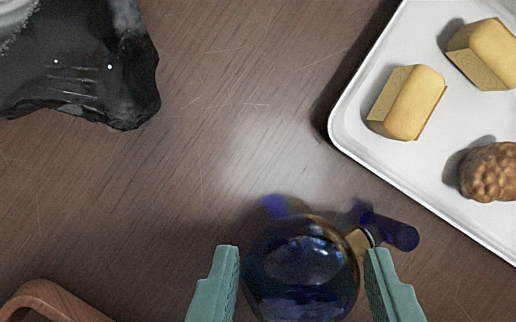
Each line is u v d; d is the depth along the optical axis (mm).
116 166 253
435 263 292
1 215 247
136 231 259
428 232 289
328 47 262
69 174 249
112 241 258
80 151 249
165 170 257
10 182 245
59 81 224
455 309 299
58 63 218
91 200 253
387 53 265
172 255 265
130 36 220
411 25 265
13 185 246
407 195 283
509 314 307
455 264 295
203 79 253
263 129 263
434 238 290
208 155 260
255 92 259
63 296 245
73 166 249
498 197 253
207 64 253
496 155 260
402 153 275
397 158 275
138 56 227
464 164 273
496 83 252
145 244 261
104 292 261
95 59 221
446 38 269
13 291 253
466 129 279
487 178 254
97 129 248
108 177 253
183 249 265
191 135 257
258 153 264
